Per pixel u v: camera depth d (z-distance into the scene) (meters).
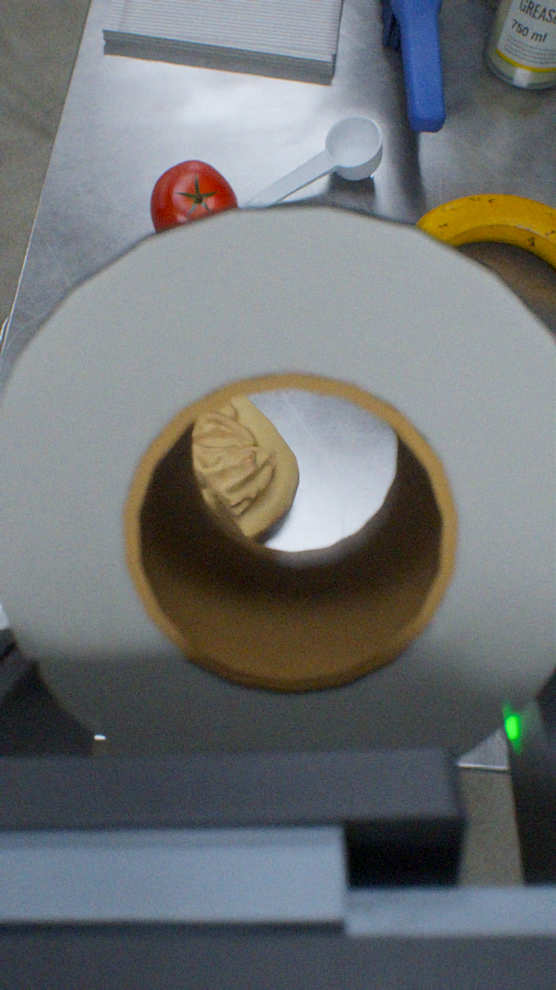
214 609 0.117
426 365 0.092
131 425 0.096
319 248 0.089
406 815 0.068
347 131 0.582
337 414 0.509
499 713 0.106
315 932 0.067
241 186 0.582
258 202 0.569
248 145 0.599
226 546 0.144
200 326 0.092
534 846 0.110
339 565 0.140
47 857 0.071
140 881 0.068
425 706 0.106
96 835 0.072
